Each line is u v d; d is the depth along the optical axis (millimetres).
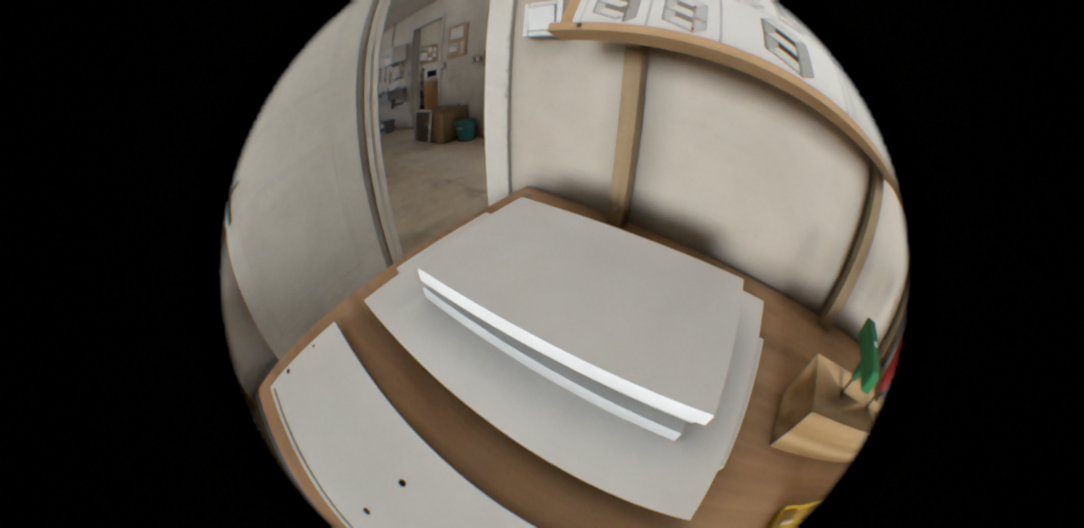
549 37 359
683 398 175
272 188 589
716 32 147
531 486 181
